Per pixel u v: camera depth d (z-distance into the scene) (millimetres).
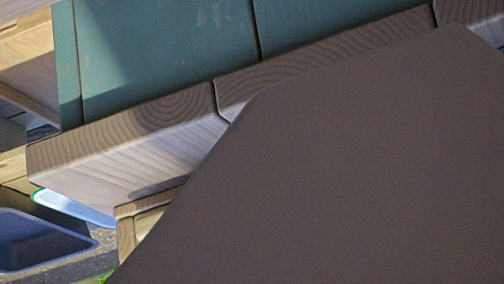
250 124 63
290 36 519
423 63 75
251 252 54
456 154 67
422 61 76
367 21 503
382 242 58
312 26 516
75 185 563
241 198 57
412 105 70
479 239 61
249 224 55
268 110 64
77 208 1995
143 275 50
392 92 71
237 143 61
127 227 592
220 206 56
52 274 3648
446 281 57
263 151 61
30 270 3570
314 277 54
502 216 63
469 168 66
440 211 62
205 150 547
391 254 57
